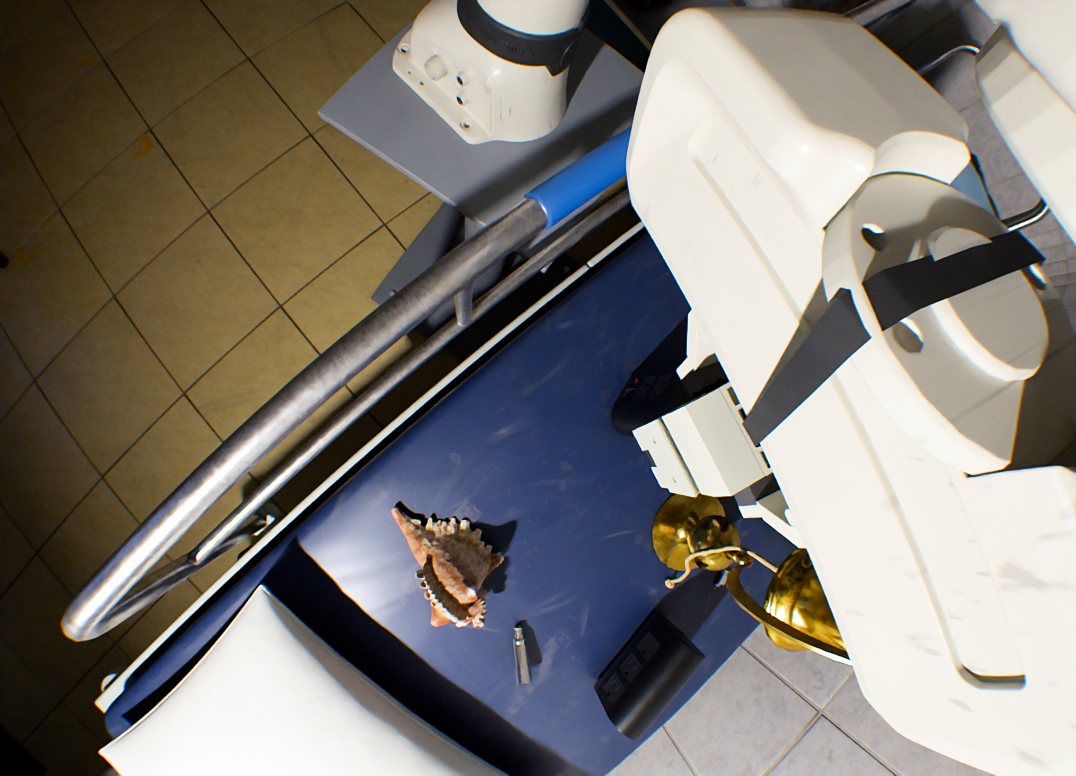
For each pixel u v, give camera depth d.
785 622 0.271
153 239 0.975
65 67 0.848
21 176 0.838
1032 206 0.646
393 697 0.389
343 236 1.117
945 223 0.060
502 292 0.378
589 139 0.450
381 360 1.154
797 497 0.099
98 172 0.916
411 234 1.163
